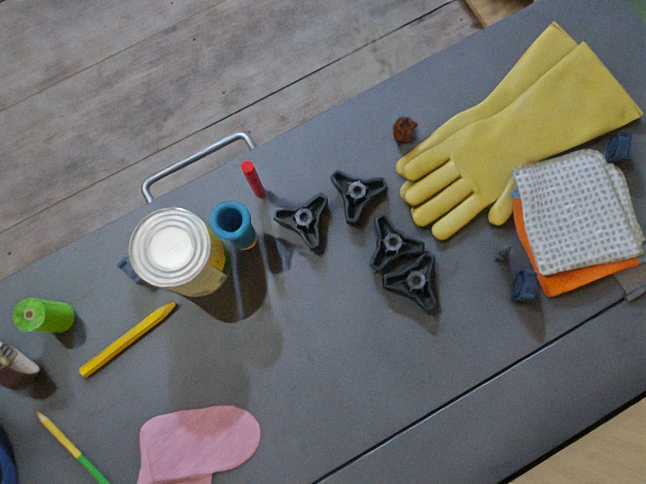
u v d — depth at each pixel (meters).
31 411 0.556
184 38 1.297
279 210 0.577
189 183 0.606
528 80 0.623
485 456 0.545
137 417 0.554
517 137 0.598
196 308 0.577
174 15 1.310
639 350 0.566
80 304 0.578
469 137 0.598
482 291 0.579
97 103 1.263
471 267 0.584
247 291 0.580
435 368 0.563
